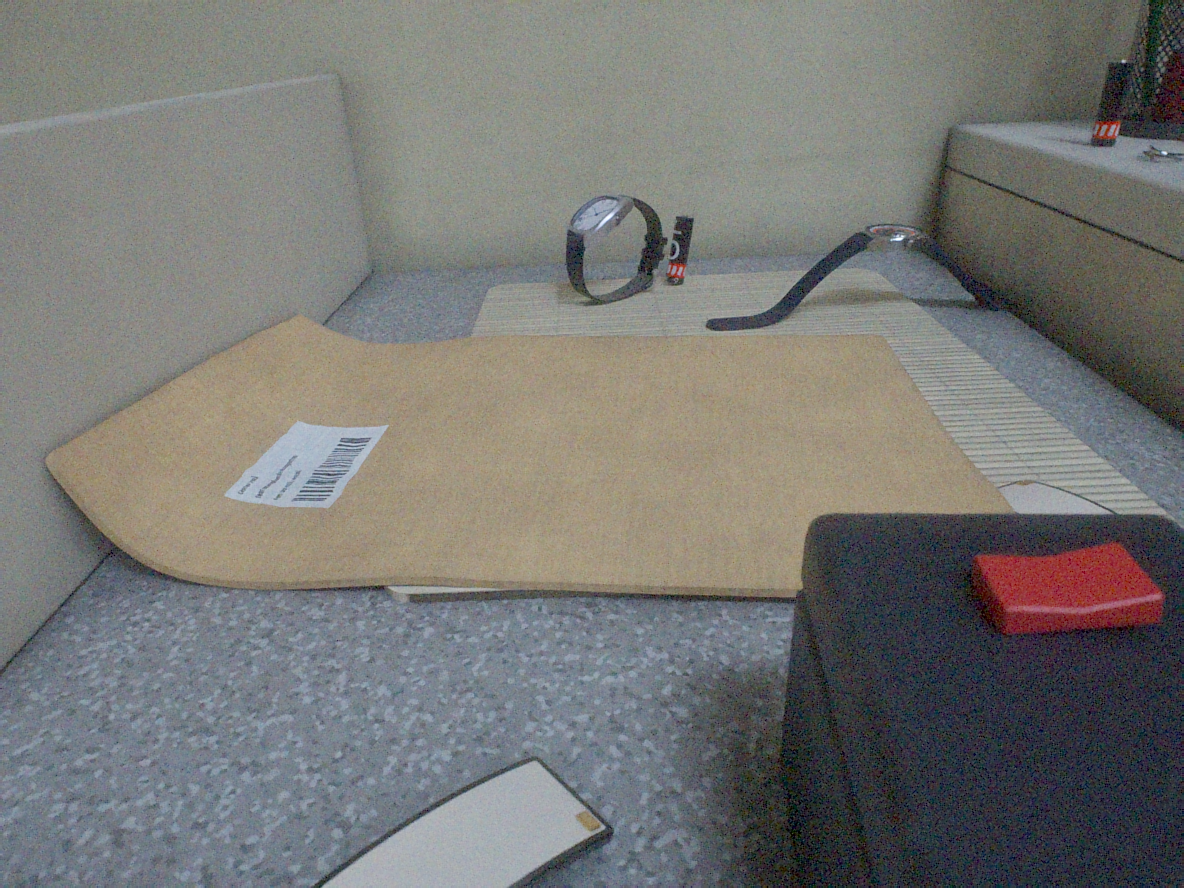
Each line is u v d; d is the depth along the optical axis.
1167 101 0.502
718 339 0.476
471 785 0.197
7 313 0.263
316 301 0.547
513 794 0.196
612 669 0.245
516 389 0.420
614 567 0.279
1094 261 0.447
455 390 0.425
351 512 0.325
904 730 0.118
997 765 0.111
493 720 0.229
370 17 0.599
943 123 0.629
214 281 0.405
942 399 0.396
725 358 0.448
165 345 0.358
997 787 0.108
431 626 0.267
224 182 0.419
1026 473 0.329
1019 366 0.438
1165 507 0.308
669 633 0.258
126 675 0.252
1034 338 0.475
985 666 0.128
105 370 0.314
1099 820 0.102
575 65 0.613
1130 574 0.134
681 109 0.627
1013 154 0.532
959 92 0.618
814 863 0.160
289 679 0.248
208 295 0.399
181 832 0.200
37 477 0.274
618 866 0.187
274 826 0.200
